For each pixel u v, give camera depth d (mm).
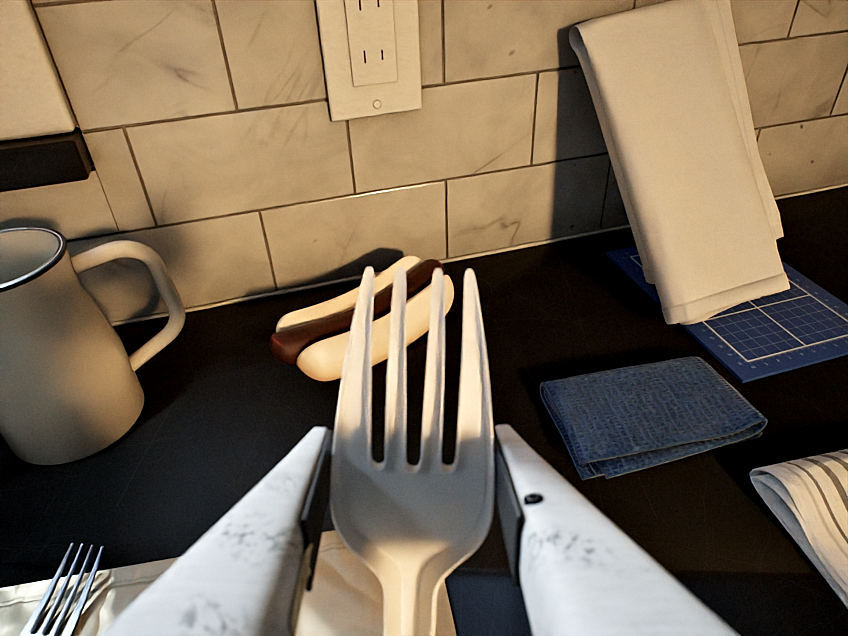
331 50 430
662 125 453
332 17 418
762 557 325
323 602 314
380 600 314
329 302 452
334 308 452
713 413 388
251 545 99
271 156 467
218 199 475
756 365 436
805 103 577
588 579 90
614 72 445
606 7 472
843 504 330
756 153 483
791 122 587
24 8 367
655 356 452
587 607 84
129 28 395
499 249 573
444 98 478
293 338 411
